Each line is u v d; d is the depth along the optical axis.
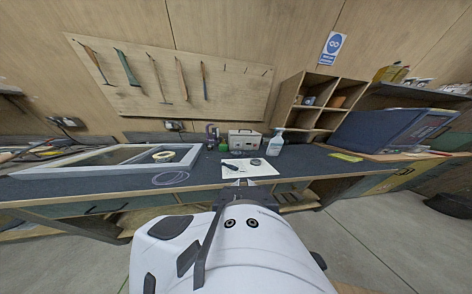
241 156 0.641
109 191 0.308
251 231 0.050
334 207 1.068
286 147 0.904
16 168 0.429
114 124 0.742
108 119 0.716
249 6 0.510
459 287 0.569
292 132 1.067
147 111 0.707
